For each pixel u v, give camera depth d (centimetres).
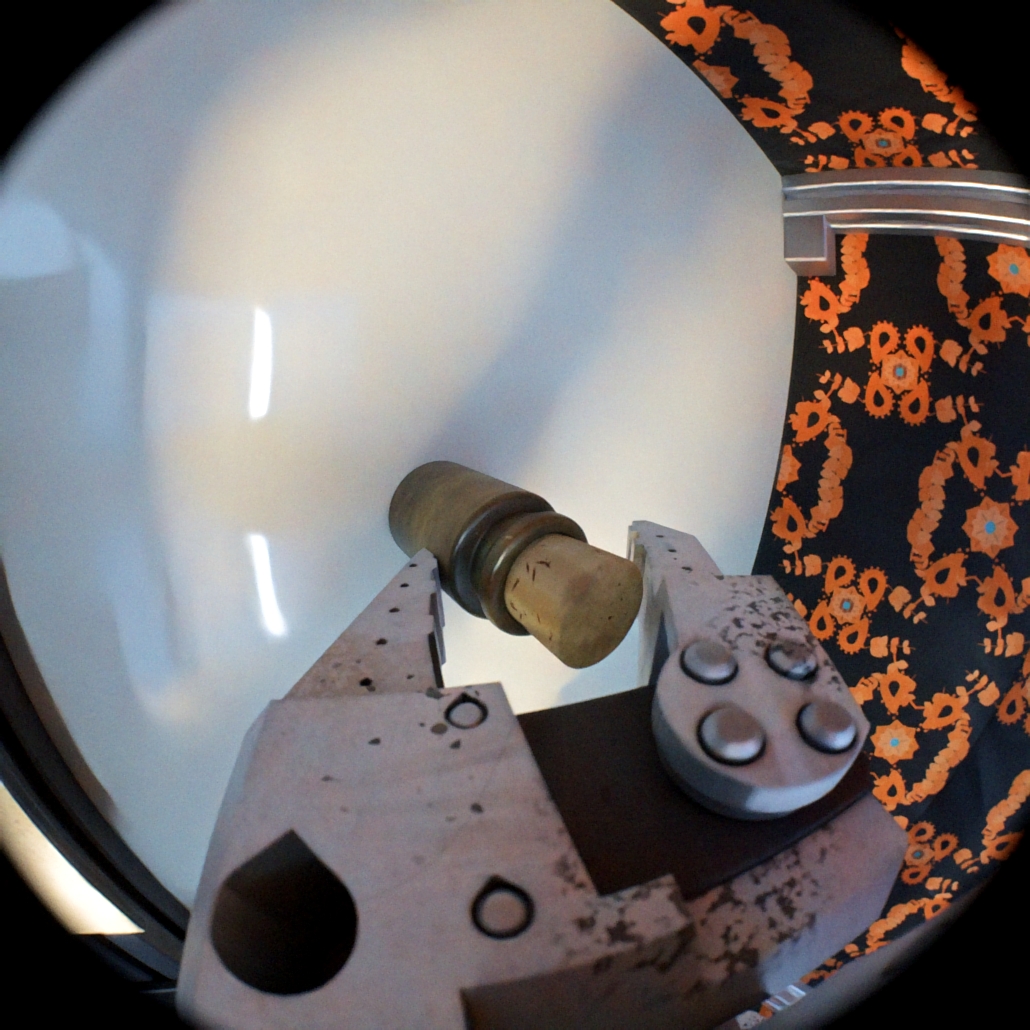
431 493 10.6
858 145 14.6
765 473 29.3
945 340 17.5
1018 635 13.5
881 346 21.9
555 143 11.6
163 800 9.2
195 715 9.7
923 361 19.3
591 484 17.1
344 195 8.7
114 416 7.0
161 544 8.4
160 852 9.1
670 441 19.8
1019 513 14.1
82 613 7.2
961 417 17.5
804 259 22.9
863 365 23.4
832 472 26.6
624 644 22.6
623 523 19.2
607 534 18.7
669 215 15.9
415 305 10.9
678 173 15.5
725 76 13.8
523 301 12.9
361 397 10.8
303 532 10.8
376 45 7.2
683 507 22.3
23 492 5.7
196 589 9.2
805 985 18.7
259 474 9.7
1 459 5.1
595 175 13.0
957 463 18.1
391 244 9.9
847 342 24.1
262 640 10.7
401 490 11.8
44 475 6.1
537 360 13.9
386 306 10.4
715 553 26.8
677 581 5.4
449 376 12.2
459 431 12.9
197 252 7.1
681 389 19.4
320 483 10.8
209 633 9.7
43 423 5.8
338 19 6.1
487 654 16.3
